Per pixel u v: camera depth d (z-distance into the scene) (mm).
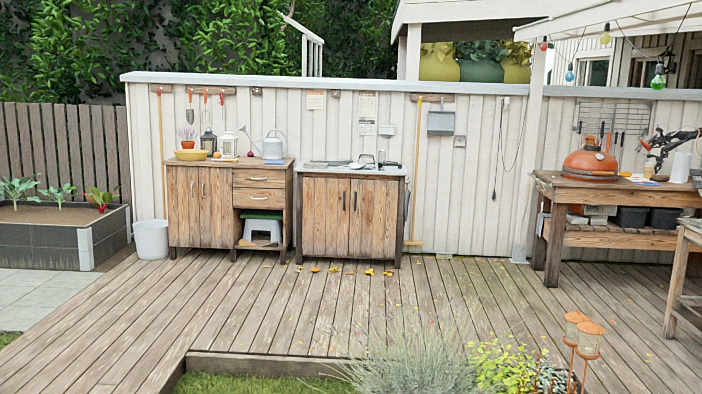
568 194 4427
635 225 4531
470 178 5191
